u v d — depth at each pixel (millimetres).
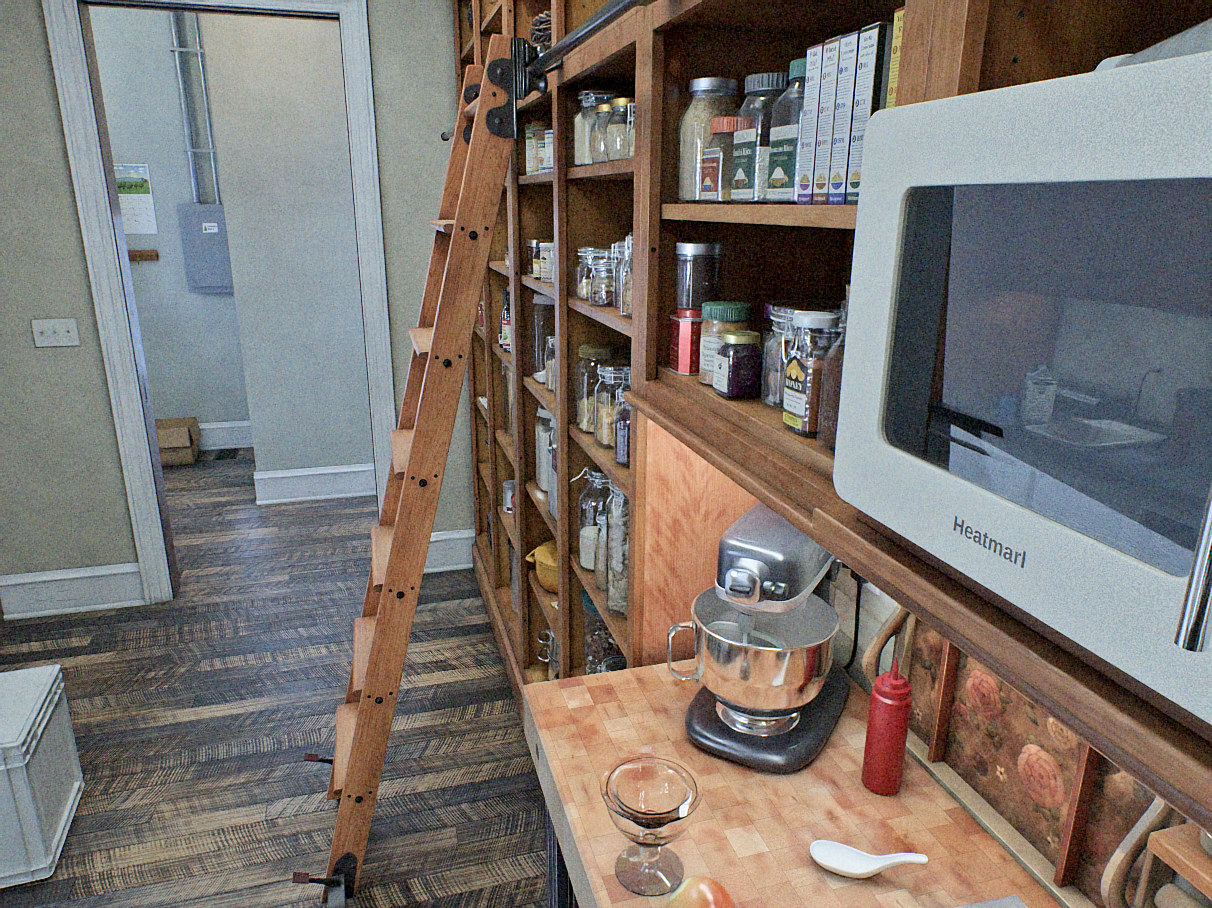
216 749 2695
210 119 5351
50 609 3561
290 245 4550
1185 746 399
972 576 514
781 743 1237
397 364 3697
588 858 1062
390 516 2236
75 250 3227
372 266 3535
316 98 4385
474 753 2683
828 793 1182
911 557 612
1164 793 466
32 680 2324
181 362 5751
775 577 1152
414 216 3541
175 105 5314
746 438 1016
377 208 3463
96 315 3284
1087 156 410
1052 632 491
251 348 4643
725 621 1378
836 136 819
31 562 3501
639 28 1247
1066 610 444
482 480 3943
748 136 1005
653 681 1457
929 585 570
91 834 2330
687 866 1050
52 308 3260
